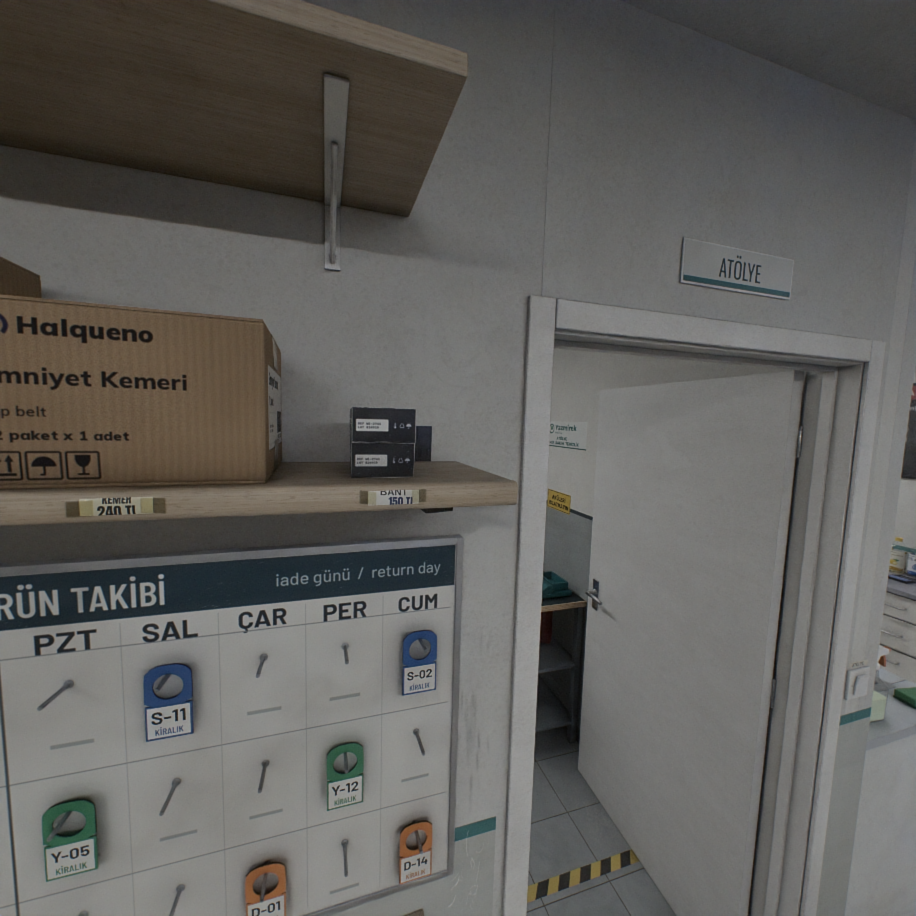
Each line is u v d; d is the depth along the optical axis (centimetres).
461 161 67.7
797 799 116.5
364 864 72.6
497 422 74.1
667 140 79.2
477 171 68.6
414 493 44.4
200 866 64.2
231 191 58.3
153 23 34.0
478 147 68.3
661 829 159.6
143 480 38.8
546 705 245.2
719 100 81.9
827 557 109.4
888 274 102.1
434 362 69.6
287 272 61.5
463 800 79.6
